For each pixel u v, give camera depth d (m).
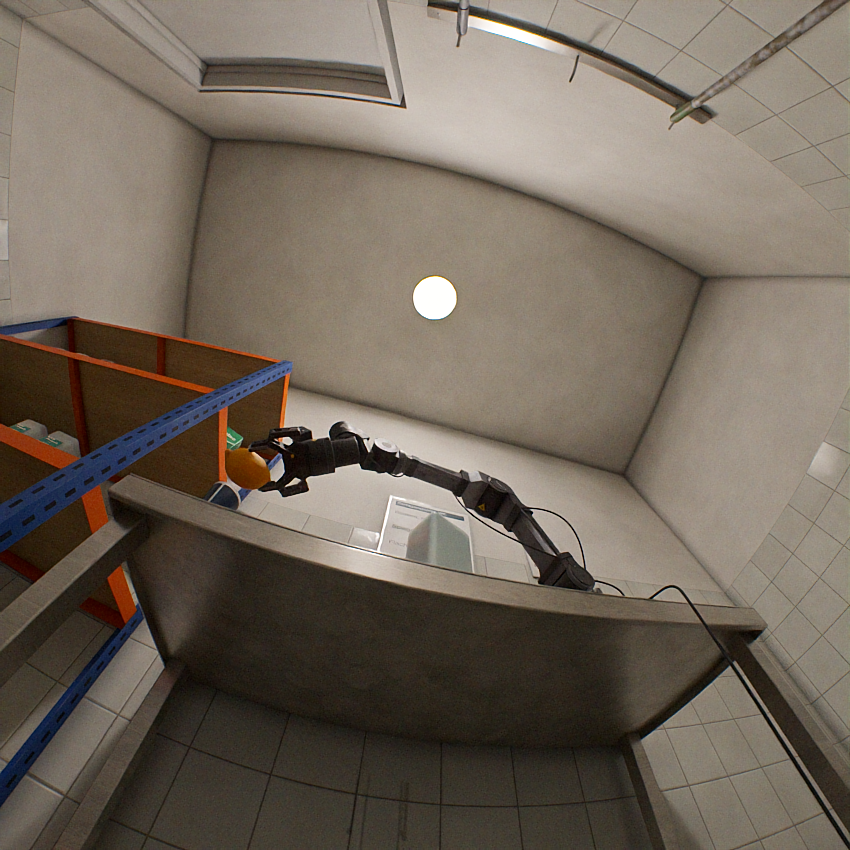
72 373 0.751
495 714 0.491
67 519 0.454
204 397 0.731
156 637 0.444
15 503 0.283
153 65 0.741
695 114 0.572
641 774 0.464
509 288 1.881
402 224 1.754
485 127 1.065
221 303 1.934
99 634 0.495
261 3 0.575
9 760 0.247
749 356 1.367
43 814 0.221
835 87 0.304
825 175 0.509
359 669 0.440
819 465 0.926
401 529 1.135
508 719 0.500
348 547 0.376
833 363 0.905
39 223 0.791
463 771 0.501
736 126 0.546
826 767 0.207
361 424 1.891
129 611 0.525
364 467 0.721
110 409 0.818
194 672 0.493
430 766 0.500
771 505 1.117
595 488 1.963
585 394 2.114
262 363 1.185
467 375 2.097
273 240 1.786
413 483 1.464
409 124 1.172
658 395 2.090
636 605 0.395
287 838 0.333
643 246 1.722
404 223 1.751
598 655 0.421
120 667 0.463
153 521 0.350
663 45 0.428
